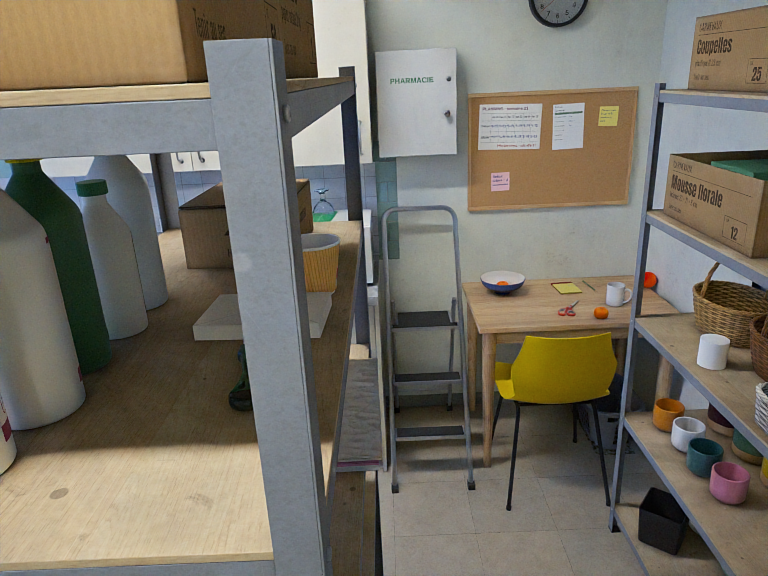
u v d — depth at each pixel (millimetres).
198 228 1018
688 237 1678
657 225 1867
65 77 351
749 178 1432
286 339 354
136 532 435
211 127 315
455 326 2763
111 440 550
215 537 427
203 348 731
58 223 619
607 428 2826
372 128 2832
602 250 3051
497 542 2360
